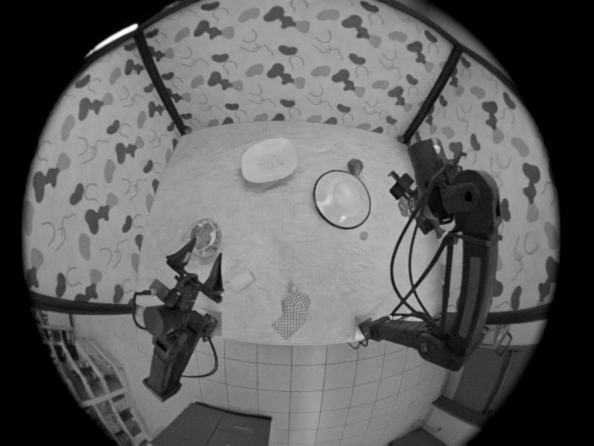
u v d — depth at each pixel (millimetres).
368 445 709
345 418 934
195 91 558
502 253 234
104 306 302
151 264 578
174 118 667
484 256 95
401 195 279
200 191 682
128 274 497
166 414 780
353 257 610
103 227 356
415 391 964
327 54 417
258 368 1133
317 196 641
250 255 605
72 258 190
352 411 963
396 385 1030
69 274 166
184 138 801
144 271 566
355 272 593
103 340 956
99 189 312
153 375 227
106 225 373
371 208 672
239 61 447
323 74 527
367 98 616
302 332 529
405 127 729
